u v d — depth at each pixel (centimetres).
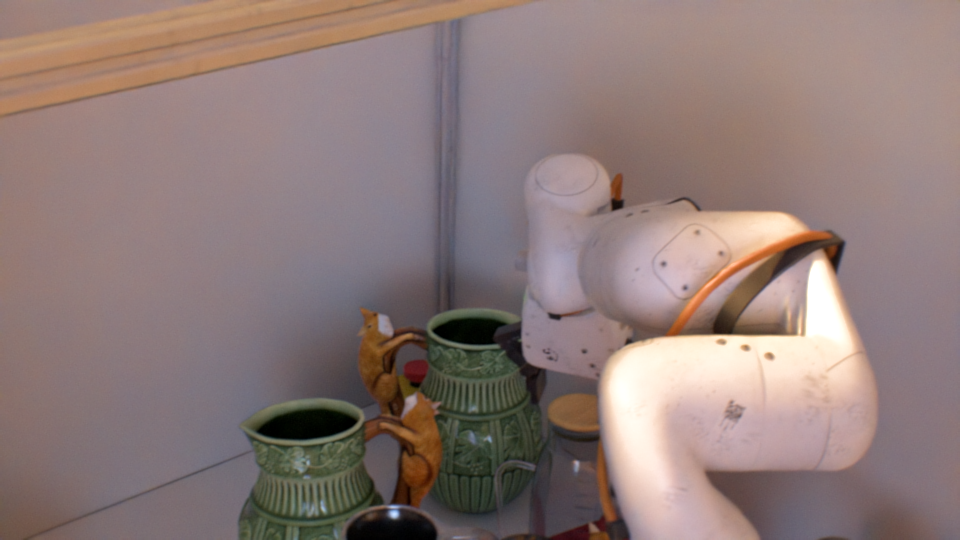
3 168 162.7
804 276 102.4
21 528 179.7
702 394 94.2
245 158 182.0
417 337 180.2
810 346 97.2
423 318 209.9
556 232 129.8
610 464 95.1
